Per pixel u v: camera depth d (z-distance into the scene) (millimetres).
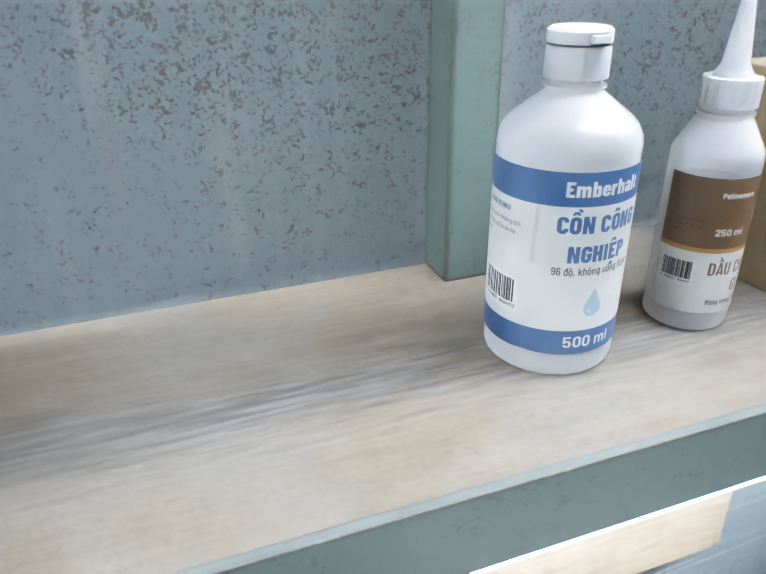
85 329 424
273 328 422
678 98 552
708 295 398
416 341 406
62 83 395
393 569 278
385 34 448
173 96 418
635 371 376
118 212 436
